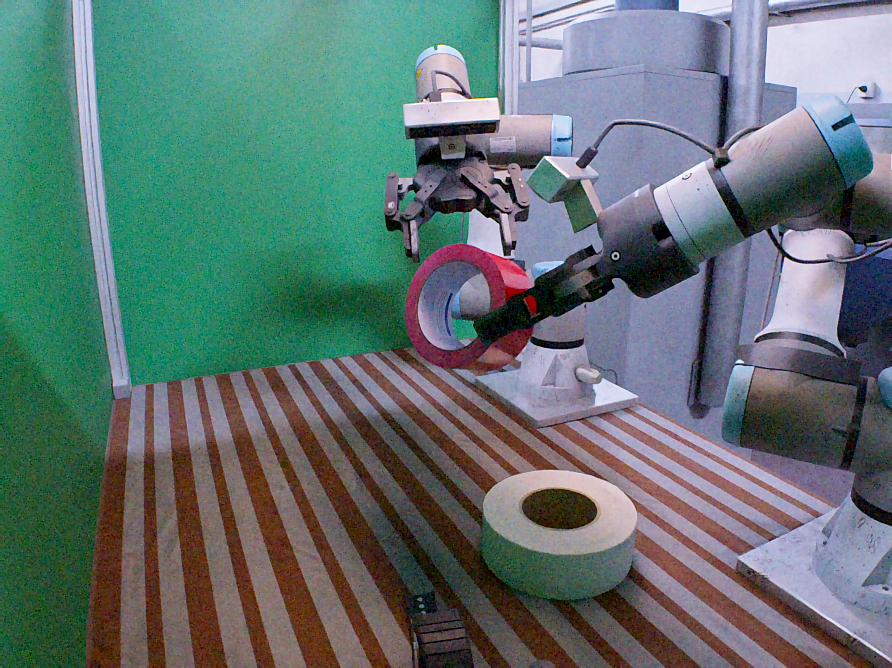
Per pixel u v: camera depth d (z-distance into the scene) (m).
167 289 1.057
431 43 1.144
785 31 3.438
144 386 1.072
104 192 0.952
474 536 0.658
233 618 0.528
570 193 0.457
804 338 0.540
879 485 0.490
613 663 0.479
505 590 0.573
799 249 0.595
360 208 1.172
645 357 1.669
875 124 2.570
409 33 1.121
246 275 1.112
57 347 0.591
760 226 0.399
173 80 0.971
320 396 1.037
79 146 0.895
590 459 0.823
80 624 0.476
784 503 0.701
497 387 1.032
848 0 2.941
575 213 0.461
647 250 0.419
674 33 1.574
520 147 0.741
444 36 1.151
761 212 0.388
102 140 0.947
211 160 1.033
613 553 0.554
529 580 0.561
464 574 0.596
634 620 0.528
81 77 0.883
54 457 0.507
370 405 1.001
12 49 0.470
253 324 1.141
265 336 1.157
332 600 0.557
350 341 1.235
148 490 0.735
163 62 0.956
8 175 0.450
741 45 1.458
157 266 1.040
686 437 0.880
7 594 0.315
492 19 1.182
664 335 1.679
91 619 0.511
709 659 0.476
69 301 0.695
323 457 0.830
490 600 0.559
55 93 0.692
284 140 1.078
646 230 0.416
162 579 0.574
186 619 0.523
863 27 2.981
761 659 0.470
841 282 0.575
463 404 1.005
